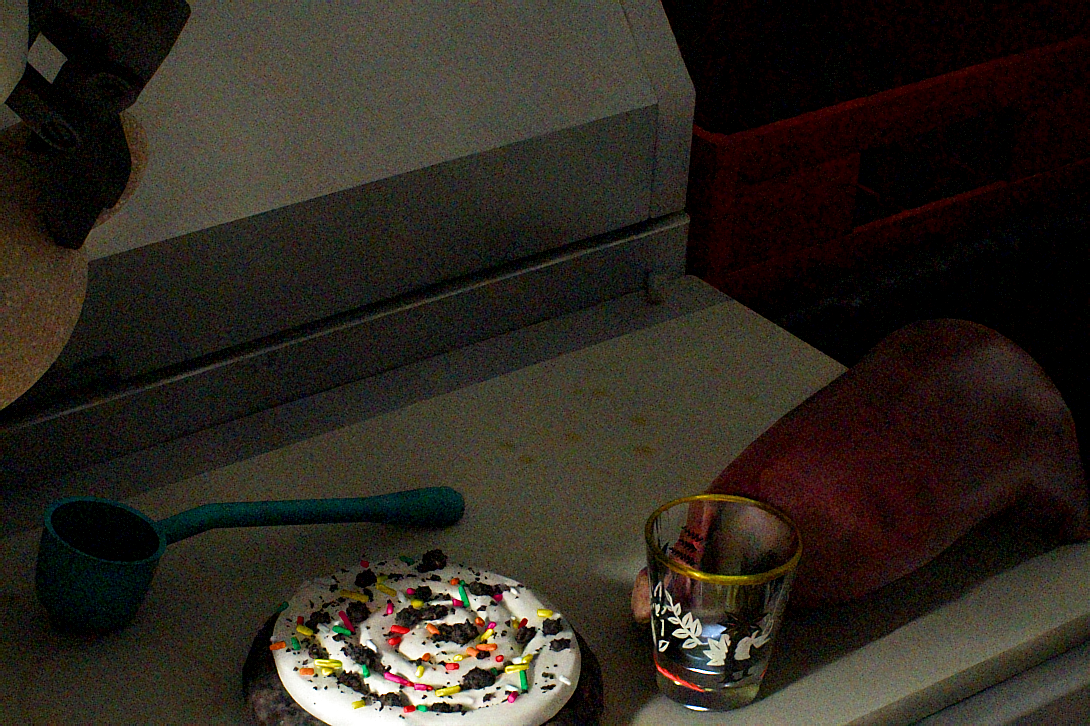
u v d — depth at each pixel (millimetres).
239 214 1076
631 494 1051
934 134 1865
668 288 1216
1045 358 1627
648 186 1202
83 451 1069
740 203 1549
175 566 993
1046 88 1668
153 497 1029
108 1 694
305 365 1120
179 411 1090
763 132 1538
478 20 1151
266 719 905
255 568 995
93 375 1006
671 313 1198
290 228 1093
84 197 760
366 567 955
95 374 1007
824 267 1610
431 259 1144
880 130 1593
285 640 918
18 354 752
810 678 961
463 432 1080
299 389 1123
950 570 1021
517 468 1061
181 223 1063
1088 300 1634
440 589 947
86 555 936
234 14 1096
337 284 1119
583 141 1168
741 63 1977
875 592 1007
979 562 1027
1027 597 1010
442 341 1160
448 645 919
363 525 1023
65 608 946
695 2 2001
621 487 1055
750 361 1139
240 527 1016
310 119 1101
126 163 766
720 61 1980
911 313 1542
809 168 1571
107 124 749
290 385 1119
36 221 764
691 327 1159
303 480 1045
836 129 1570
